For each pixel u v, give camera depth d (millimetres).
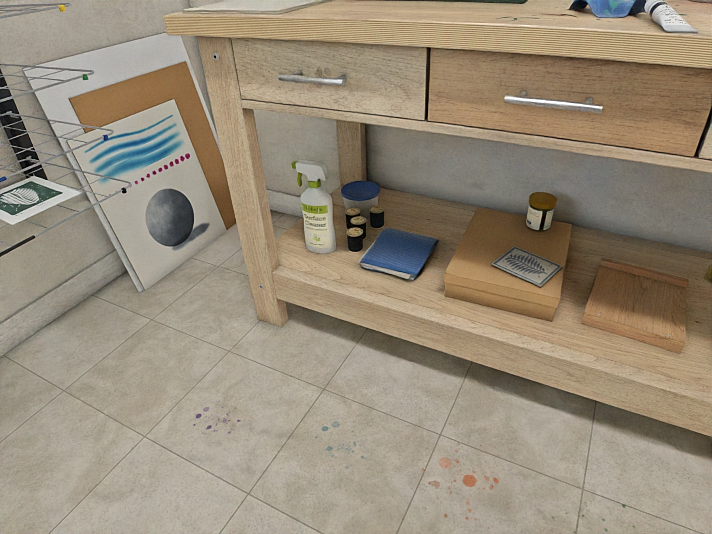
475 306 1103
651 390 898
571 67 672
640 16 679
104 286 1565
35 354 1311
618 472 958
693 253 1240
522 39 647
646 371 920
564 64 674
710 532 847
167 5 1528
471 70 740
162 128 1552
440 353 1258
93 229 1491
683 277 1158
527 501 920
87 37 1321
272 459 1021
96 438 1078
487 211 1322
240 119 1016
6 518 924
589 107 651
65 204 1387
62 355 1305
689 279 1150
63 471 1009
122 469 1011
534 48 646
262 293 1317
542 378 1011
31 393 1194
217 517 919
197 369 1245
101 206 1390
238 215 1188
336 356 1265
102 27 1352
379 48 790
